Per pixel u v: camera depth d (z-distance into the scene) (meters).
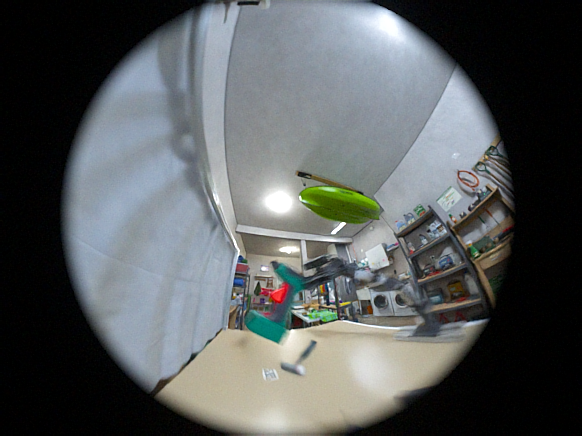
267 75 0.633
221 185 1.645
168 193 0.171
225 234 0.655
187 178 0.237
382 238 2.587
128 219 0.066
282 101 0.927
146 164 0.092
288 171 1.819
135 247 0.081
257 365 0.170
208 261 0.438
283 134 1.307
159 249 0.148
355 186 2.031
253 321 0.139
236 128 1.168
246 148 1.443
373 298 1.818
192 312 0.220
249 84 0.702
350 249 3.969
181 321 0.148
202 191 0.333
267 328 0.138
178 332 0.114
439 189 0.660
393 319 0.985
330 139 1.334
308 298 2.181
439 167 0.606
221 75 0.480
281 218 2.918
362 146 1.340
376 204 1.378
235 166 1.679
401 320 0.803
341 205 1.329
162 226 0.165
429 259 0.721
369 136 1.178
